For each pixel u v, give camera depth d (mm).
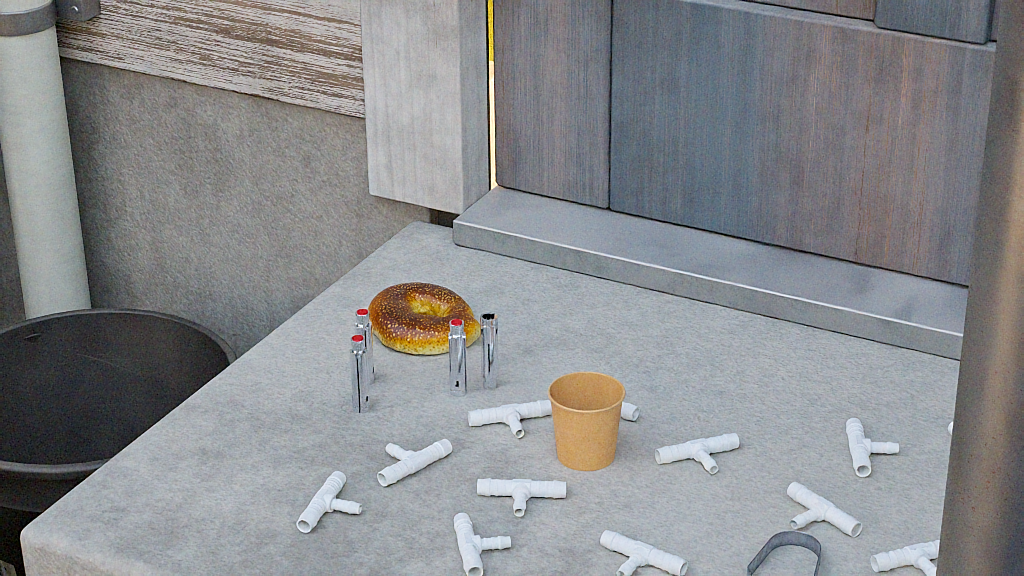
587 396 1582
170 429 1618
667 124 1831
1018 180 532
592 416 1526
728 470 1556
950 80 1680
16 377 1985
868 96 1722
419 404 1649
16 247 2123
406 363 1710
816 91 1744
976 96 1675
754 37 1750
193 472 1561
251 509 1515
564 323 1770
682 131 1827
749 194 1822
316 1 1898
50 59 2016
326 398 1659
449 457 1577
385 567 1447
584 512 1507
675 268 1803
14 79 2005
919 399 1648
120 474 1560
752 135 1794
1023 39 516
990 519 582
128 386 2026
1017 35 517
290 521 1500
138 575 1451
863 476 1544
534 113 1896
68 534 1488
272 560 1456
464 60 1851
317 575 1439
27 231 2090
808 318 1755
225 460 1576
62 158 2067
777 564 1445
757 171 1807
